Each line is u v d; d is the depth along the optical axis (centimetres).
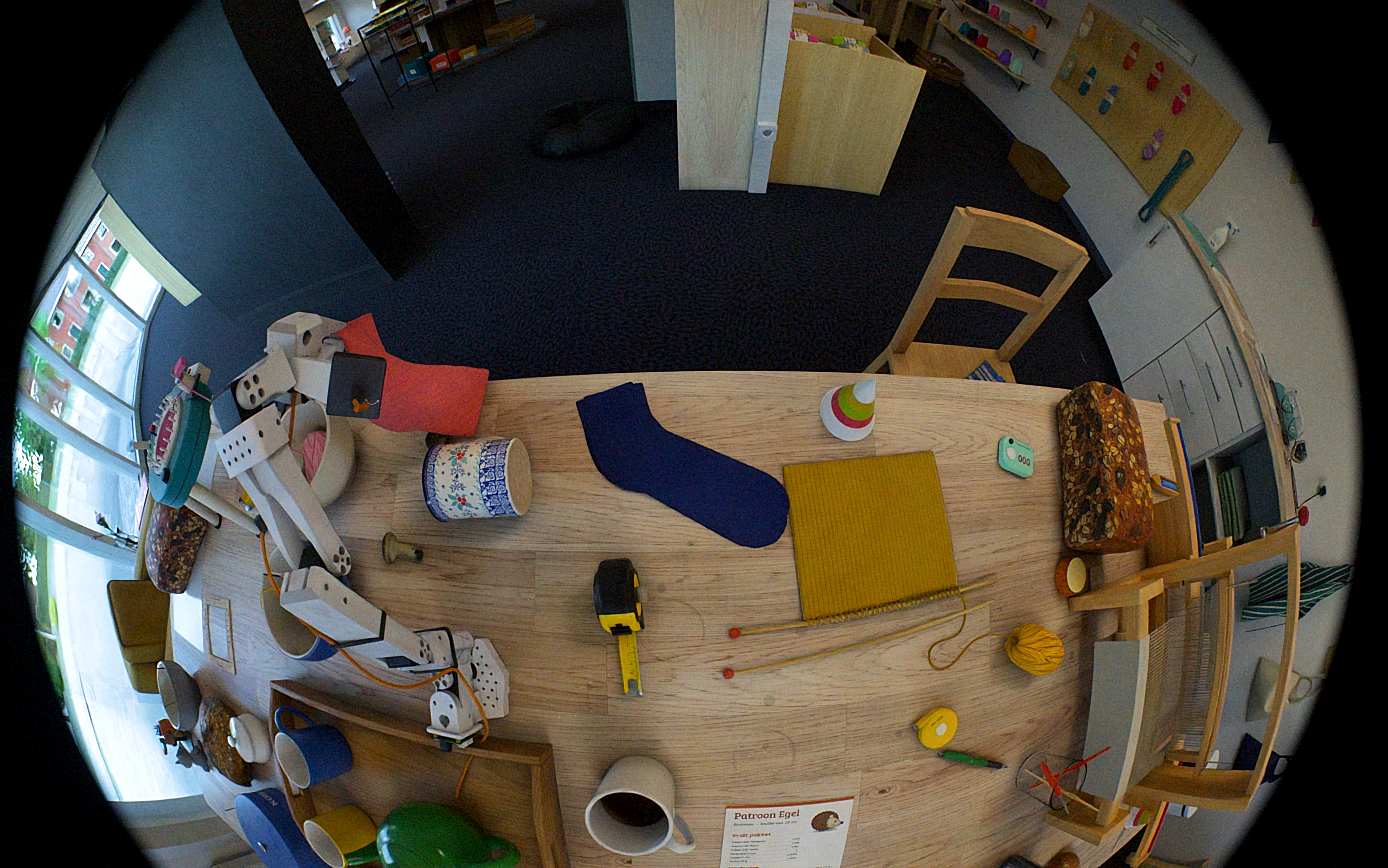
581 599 43.4
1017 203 176.1
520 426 49.4
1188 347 80.4
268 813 22.7
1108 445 37.2
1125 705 26.0
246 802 21.4
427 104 223.2
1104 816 19.9
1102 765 25.5
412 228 157.6
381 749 35.5
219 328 158.4
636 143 178.1
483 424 49.6
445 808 30.7
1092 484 39.2
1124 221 129.5
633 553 44.9
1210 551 32.3
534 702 39.7
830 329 140.8
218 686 34.6
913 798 34.9
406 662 28.0
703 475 47.0
